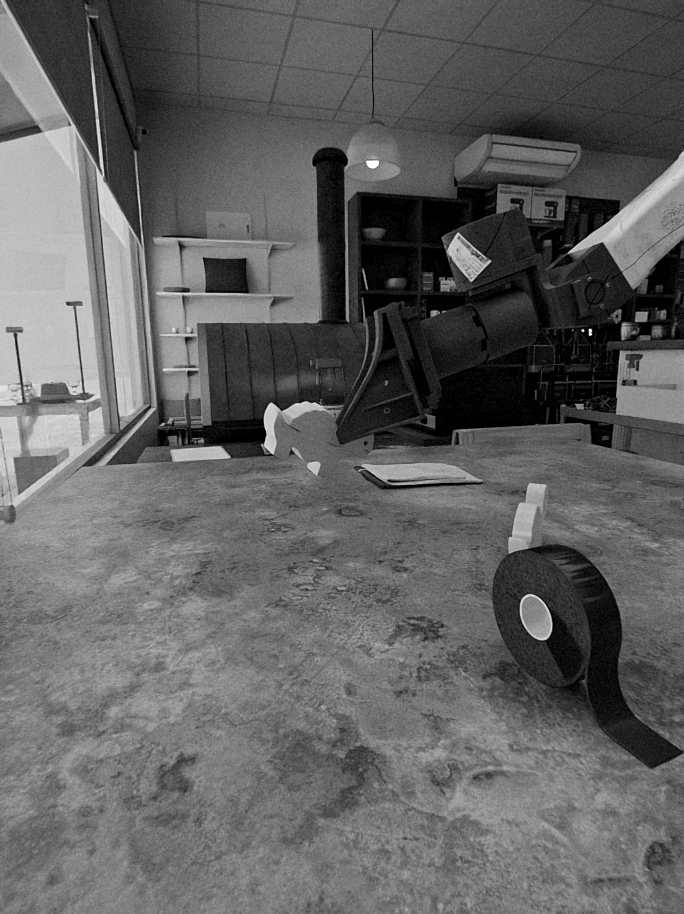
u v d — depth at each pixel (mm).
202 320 4791
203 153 4534
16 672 339
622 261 457
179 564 514
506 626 348
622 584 457
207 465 977
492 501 718
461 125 4874
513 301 458
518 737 277
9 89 3248
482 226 436
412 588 455
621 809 231
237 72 3902
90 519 660
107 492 791
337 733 282
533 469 909
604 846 214
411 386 439
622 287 462
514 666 340
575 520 632
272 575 486
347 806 235
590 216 5576
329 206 1858
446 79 4040
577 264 451
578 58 3752
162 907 192
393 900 194
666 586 451
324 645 368
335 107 4488
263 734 282
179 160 4495
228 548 555
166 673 337
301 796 241
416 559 519
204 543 571
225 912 190
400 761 261
